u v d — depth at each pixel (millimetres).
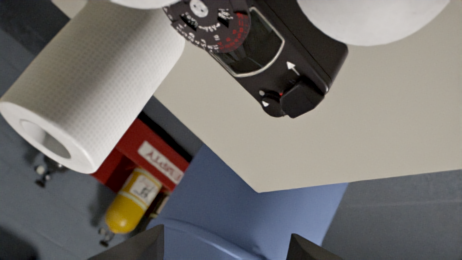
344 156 204
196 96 220
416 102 154
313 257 97
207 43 147
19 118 154
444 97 146
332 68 141
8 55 1896
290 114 152
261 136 224
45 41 1981
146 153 2041
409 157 182
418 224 1833
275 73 146
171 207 1039
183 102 231
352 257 2492
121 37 158
